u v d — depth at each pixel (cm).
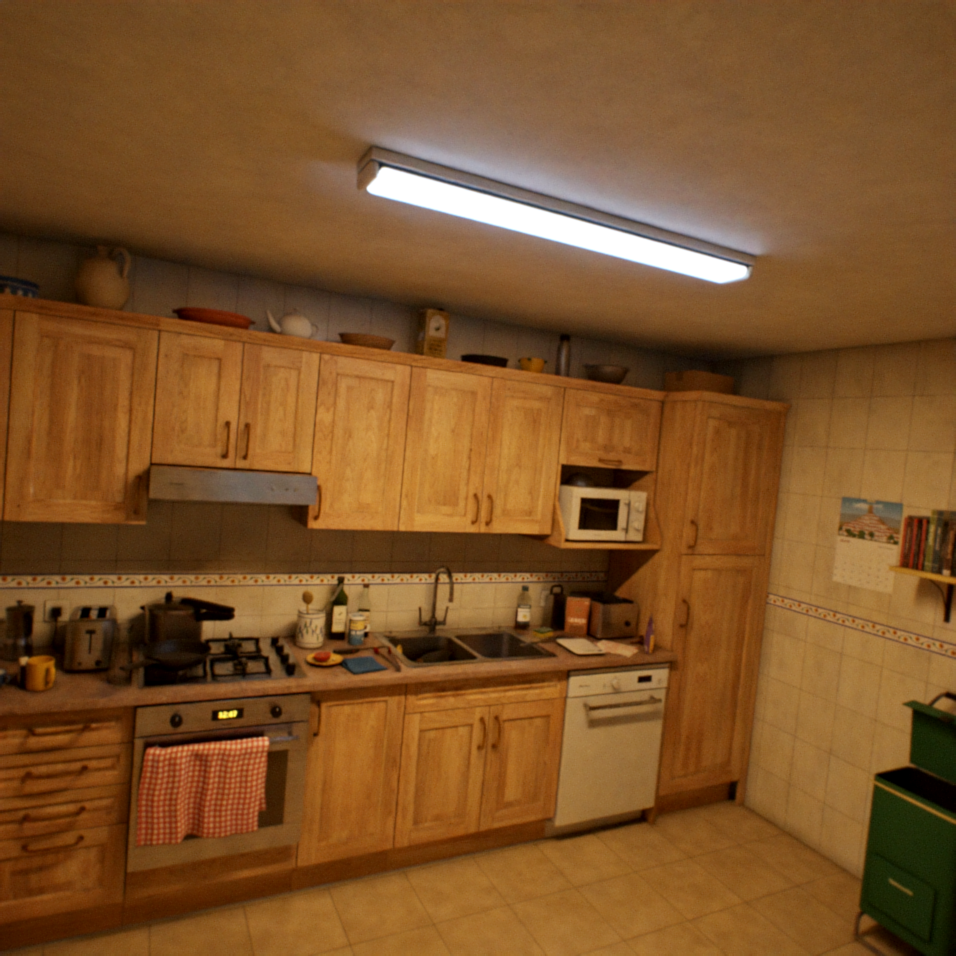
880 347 318.1
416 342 328.0
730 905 284.7
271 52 116.9
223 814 236.3
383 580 330.1
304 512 284.4
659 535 350.6
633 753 331.8
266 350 265.7
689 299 265.5
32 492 235.5
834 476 335.5
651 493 357.8
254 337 262.2
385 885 278.7
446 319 311.6
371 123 140.3
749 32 100.4
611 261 223.7
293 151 157.8
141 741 229.7
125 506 248.1
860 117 121.1
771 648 362.6
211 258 266.5
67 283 262.6
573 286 261.2
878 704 309.0
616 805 329.7
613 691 322.6
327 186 178.3
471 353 341.4
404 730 277.5
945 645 285.0
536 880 290.6
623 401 344.7
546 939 255.5
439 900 272.3
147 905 244.8
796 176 147.6
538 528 328.1
